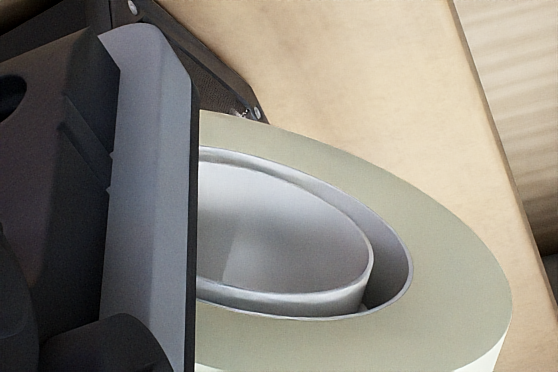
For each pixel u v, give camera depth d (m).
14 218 0.100
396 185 0.159
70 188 0.103
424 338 0.129
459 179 0.545
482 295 0.140
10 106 0.115
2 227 0.102
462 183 0.548
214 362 0.117
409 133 0.513
